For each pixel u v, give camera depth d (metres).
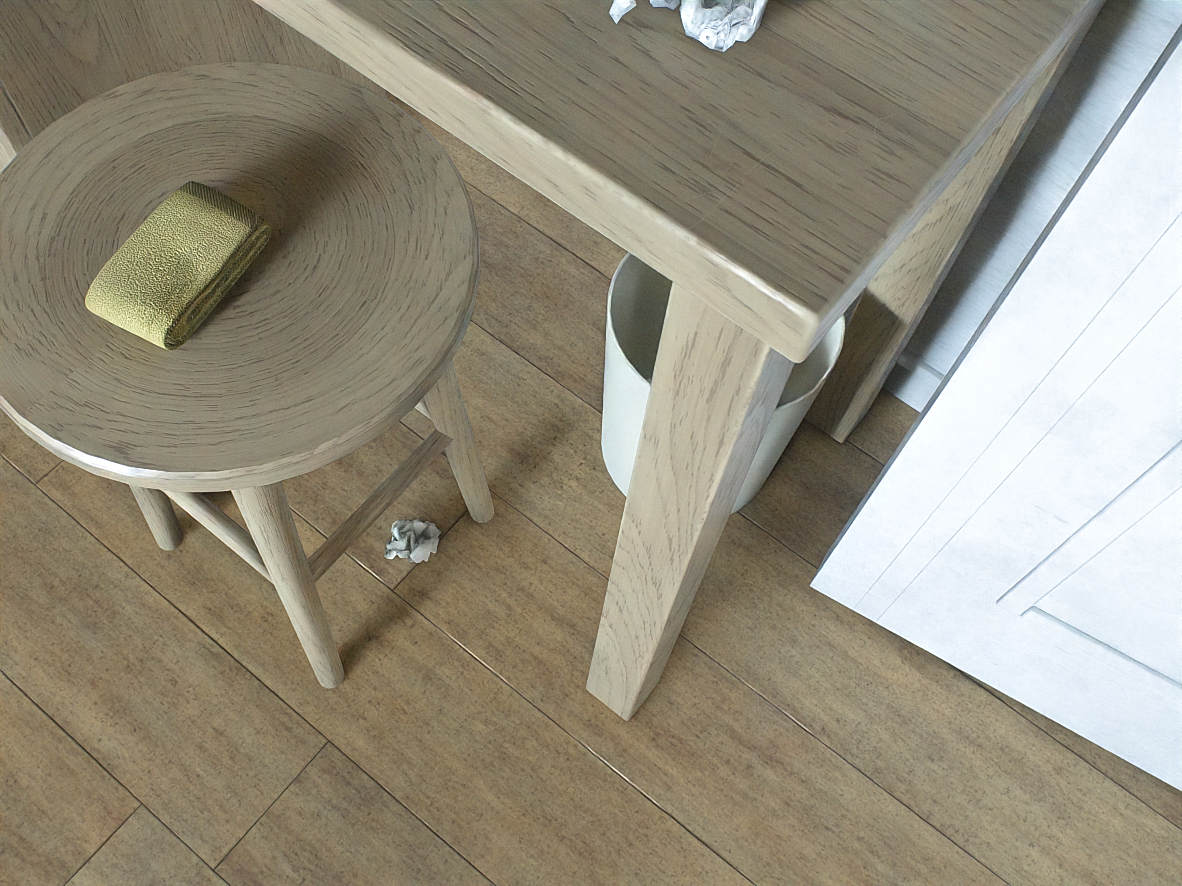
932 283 0.923
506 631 1.072
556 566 1.104
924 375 1.158
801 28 0.404
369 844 0.980
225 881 0.962
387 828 0.987
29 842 0.967
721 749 1.033
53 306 0.684
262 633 1.059
